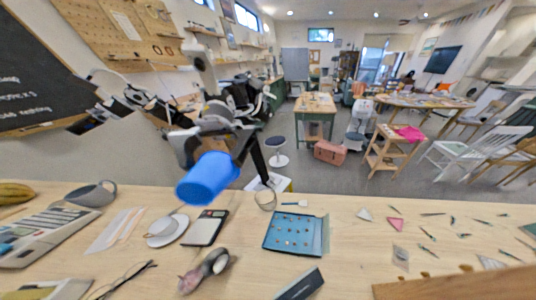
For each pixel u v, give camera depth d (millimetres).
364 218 492
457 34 3874
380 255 403
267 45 4594
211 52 2011
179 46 1616
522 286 105
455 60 3898
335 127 3364
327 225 476
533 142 1314
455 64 3893
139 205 536
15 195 518
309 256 400
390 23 5017
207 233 430
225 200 557
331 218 497
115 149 1146
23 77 766
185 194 155
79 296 328
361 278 361
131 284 349
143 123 1327
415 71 5437
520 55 3911
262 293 337
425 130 3248
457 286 150
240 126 234
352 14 4441
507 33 4166
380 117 3968
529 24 3930
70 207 527
